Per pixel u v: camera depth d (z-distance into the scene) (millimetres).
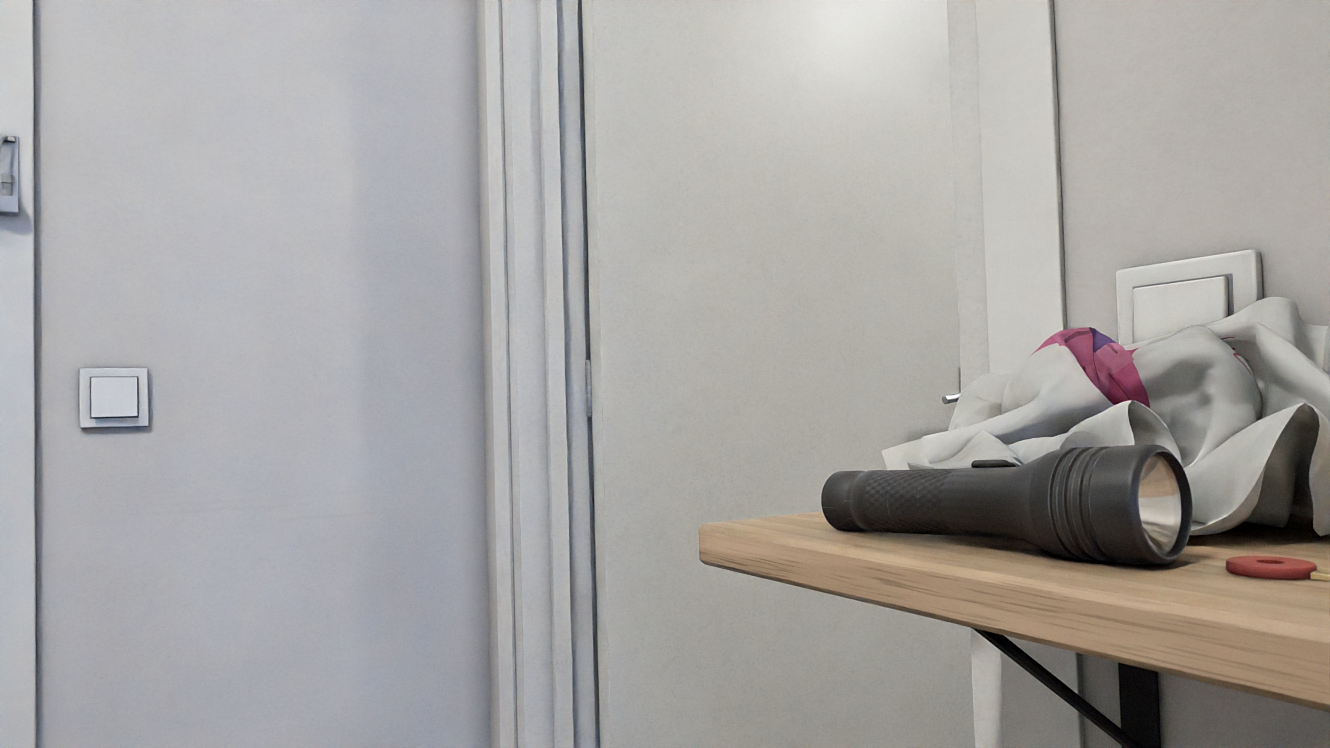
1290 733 487
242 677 1338
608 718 1429
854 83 1725
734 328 1569
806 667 1613
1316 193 475
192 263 1327
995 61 640
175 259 1316
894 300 1750
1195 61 528
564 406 1444
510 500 1437
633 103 1492
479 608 1527
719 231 1563
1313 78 476
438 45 1531
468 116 1553
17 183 1210
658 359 1495
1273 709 494
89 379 1249
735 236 1579
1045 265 607
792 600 1604
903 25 1792
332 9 1445
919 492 409
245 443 1353
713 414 1541
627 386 1465
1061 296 598
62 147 1251
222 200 1351
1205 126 523
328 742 1395
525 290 1431
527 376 1427
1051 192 603
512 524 1437
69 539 1237
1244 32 505
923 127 1807
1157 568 336
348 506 1425
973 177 665
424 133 1513
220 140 1354
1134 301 546
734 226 1578
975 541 412
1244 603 276
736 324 1572
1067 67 599
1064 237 601
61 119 1252
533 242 1442
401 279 1483
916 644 1741
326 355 1418
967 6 668
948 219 1830
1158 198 547
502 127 1456
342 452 1424
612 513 1443
